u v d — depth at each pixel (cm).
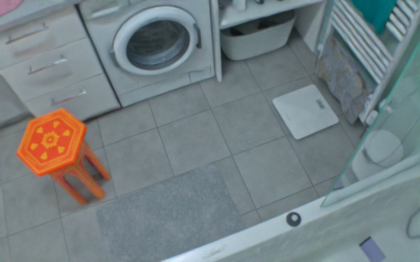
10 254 174.9
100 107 200.2
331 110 208.3
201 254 119.3
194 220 181.5
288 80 222.3
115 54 173.6
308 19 221.3
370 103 176.9
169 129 208.3
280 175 192.4
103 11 149.6
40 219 184.2
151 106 216.4
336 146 199.5
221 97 217.7
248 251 124.4
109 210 185.2
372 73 164.6
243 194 188.1
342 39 196.3
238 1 181.8
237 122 209.0
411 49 145.2
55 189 192.4
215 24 180.6
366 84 175.5
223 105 214.9
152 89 212.0
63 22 144.3
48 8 133.3
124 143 204.9
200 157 199.1
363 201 130.9
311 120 205.5
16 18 130.8
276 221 123.8
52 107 184.3
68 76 171.1
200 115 212.1
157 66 193.2
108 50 172.1
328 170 192.7
